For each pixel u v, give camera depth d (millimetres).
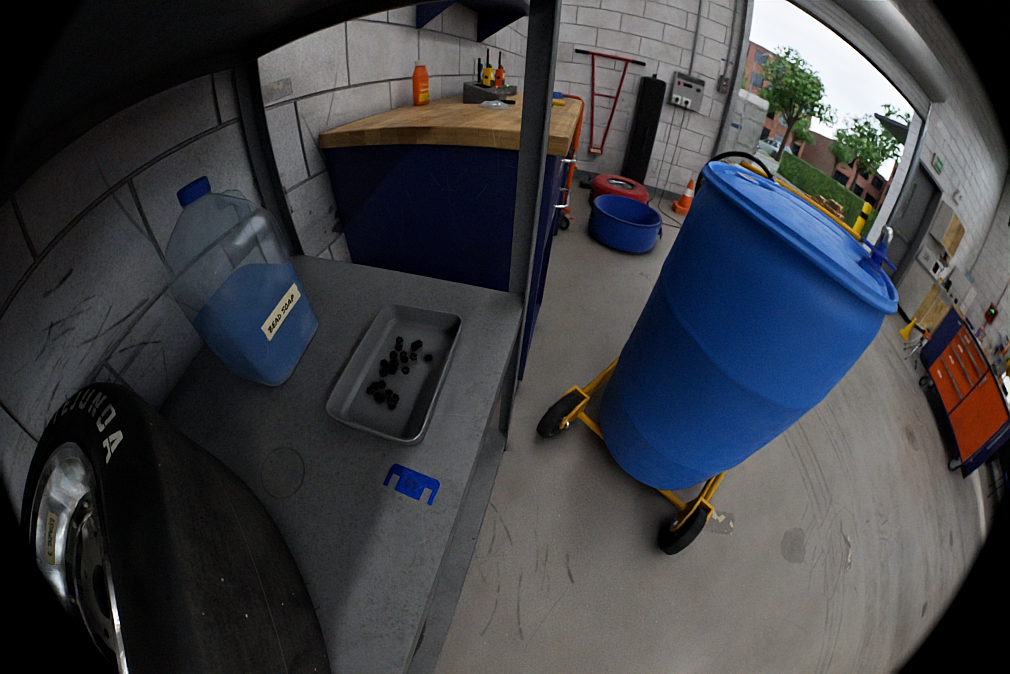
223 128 314
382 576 211
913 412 813
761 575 540
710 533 709
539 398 1115
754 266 346
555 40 229
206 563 79
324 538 227
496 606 591
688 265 490
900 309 1892
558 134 477
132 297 221
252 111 351
